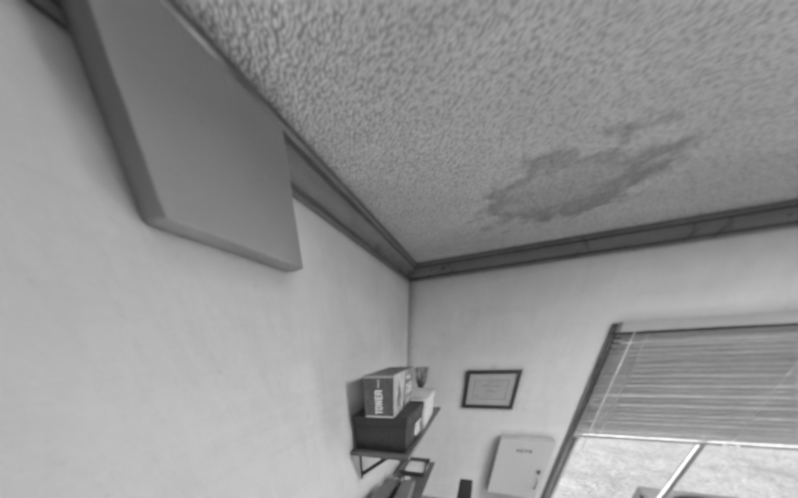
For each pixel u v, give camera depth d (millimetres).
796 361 997
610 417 1303
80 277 275
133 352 327
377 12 296
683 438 1241
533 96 412
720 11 314
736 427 1153
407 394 1010
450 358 1460
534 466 1531
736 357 1043
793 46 359
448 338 1411
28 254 242
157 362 353
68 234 263
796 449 1113
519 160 561
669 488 1478
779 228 872
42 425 267
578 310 1163
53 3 230
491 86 392
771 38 348
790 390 1034
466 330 1361
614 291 1092
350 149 501
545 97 415
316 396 722
